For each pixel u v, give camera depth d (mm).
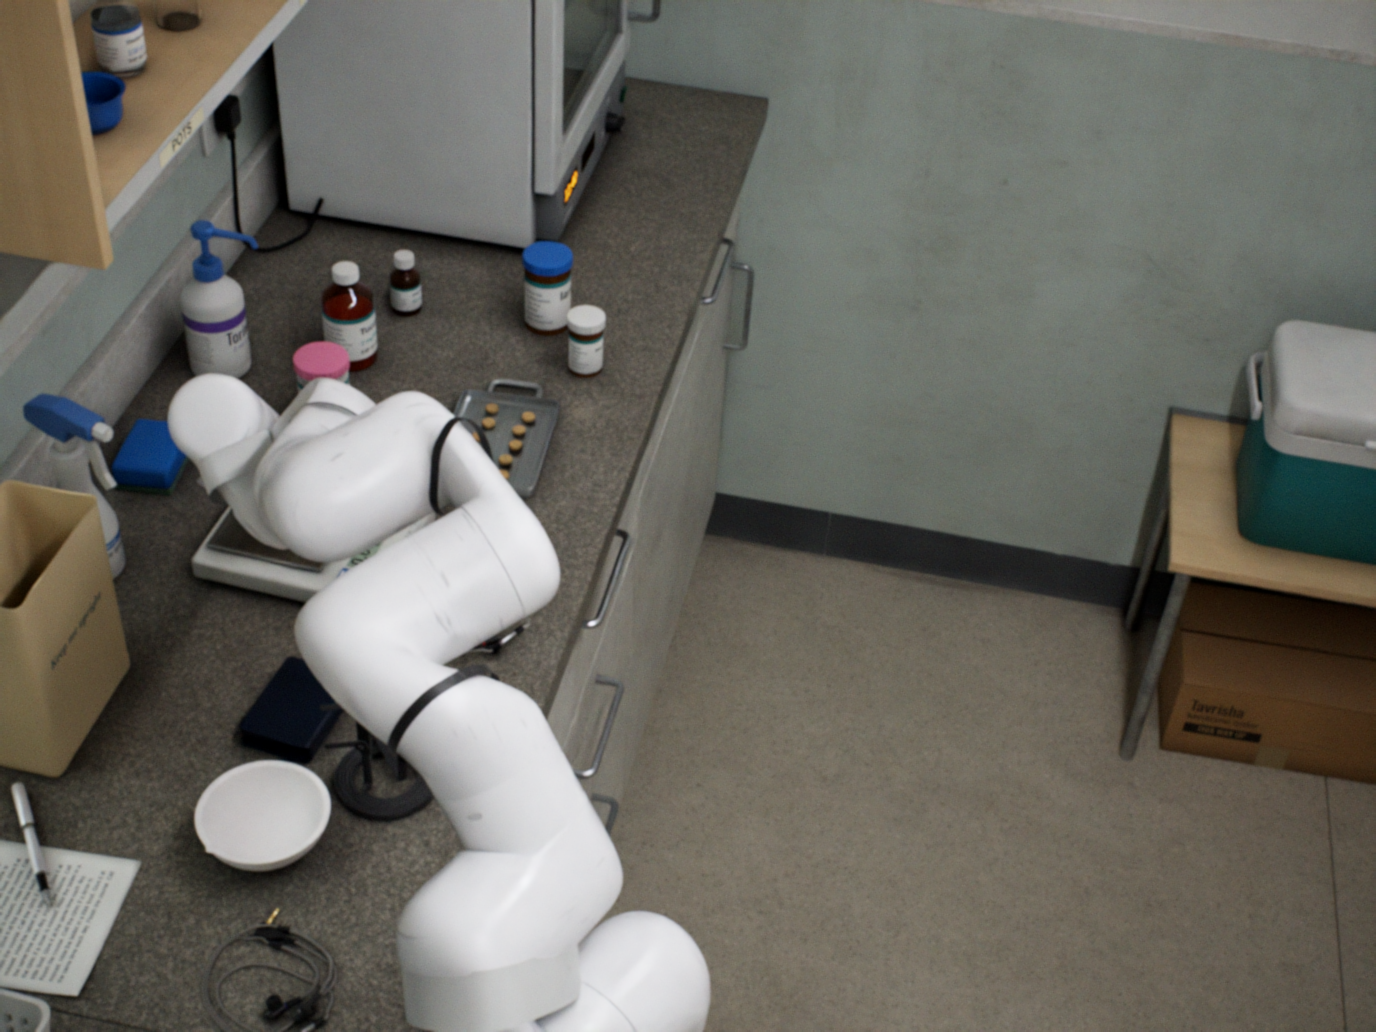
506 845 1142
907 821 2926
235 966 1572
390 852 1674
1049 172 2818
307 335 2276
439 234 2468
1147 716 3132
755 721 3073
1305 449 2646
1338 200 2749
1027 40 2691
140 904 1616
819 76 2796
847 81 2792
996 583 3360
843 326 3076
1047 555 3295
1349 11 2567
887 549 3364
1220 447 2962
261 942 1592
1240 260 2846
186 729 1773
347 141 2380
